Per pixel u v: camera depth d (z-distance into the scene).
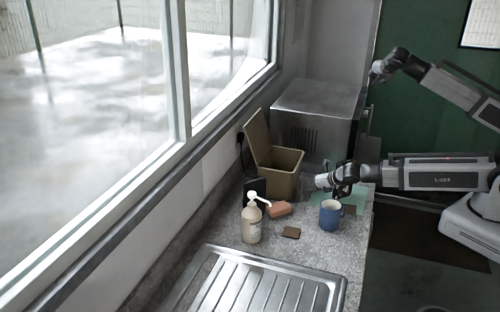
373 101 3.042
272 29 2.177
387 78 1.529
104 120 4.631
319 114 1.716
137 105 5.070
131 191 1.054
